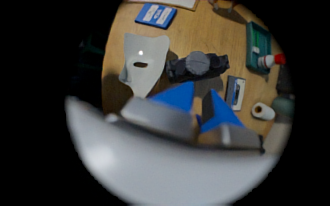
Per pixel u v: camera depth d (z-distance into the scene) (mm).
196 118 180
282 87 141
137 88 144
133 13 118
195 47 147
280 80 147
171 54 151
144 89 133
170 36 140
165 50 103
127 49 133
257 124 200
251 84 166
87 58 755
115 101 175
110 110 182
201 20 129
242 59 151
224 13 119
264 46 133
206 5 115
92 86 831
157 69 124
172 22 131
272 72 155
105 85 164
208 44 145
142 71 145
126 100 175
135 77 147
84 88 697
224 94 173
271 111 141
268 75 158
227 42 142
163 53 108
